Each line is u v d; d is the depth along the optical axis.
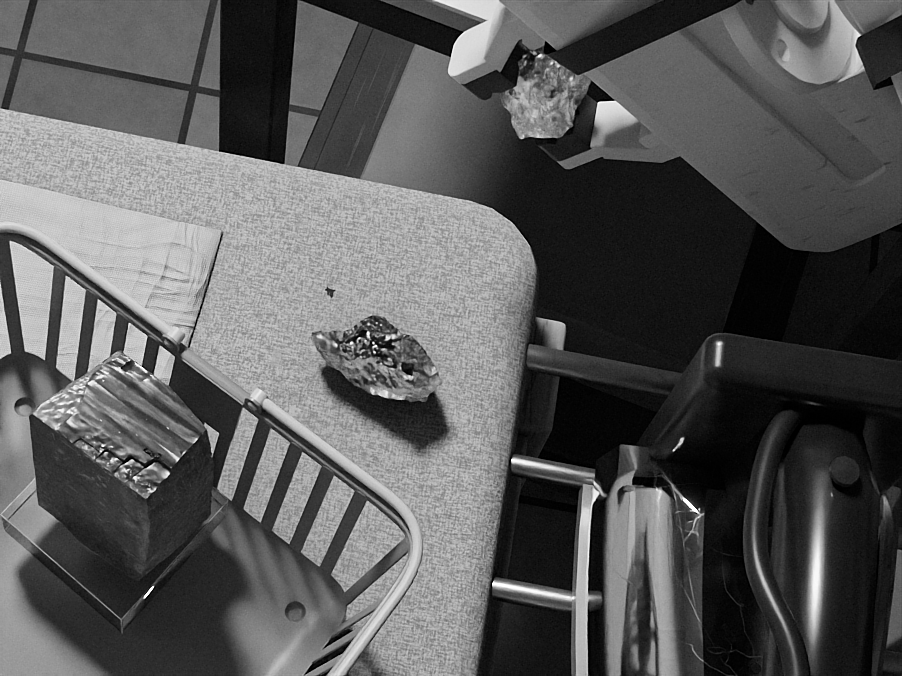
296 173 0.709
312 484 0.668
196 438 0.578
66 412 0.576
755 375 0.569
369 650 0.650
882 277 0.986
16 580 0.639
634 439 1.390
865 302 1.007
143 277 0.685
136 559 0.600
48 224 0.688
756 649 0.613
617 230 1.333
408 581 0.575
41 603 0.638
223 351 0.680
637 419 1.396
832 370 0.572
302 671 0.635
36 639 0.633
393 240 0.702
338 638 0.651
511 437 0.686
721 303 1.322
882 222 0.633
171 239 0.691
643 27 0.564
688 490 0.630
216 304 0.686
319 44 1.717
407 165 1.332
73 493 0.594
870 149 0.602
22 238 0.598
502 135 1.348
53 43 1.689
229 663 0.639
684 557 0.623
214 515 0.622
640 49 0.582
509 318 0.697
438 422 0.680
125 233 0.690
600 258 1.324
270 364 0.681
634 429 1.393
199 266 0.689
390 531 0.665
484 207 0.713
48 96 1.672
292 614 0.650
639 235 1.333
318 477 0.596
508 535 0.721
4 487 0.649
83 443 0.574
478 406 0.684
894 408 0.572
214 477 0.642
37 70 1.679
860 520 0.551
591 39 0.578
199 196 0.699
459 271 0.700
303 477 0.668
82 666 0.633
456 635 0.655
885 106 0.584
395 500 0.583
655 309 1.316
